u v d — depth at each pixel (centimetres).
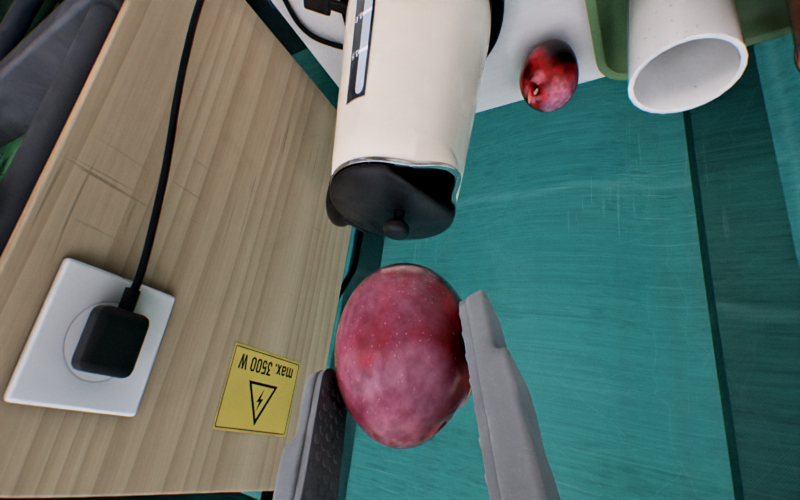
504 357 12.2
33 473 27.9
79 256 30.8
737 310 40.7
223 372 40.2
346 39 37.8
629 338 53.6
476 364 12.7
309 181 52.4
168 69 37.5
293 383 47.8
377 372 14.1
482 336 13.3
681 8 32.3
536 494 9.5
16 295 27.7
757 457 36.4
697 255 54.0
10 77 48.1
